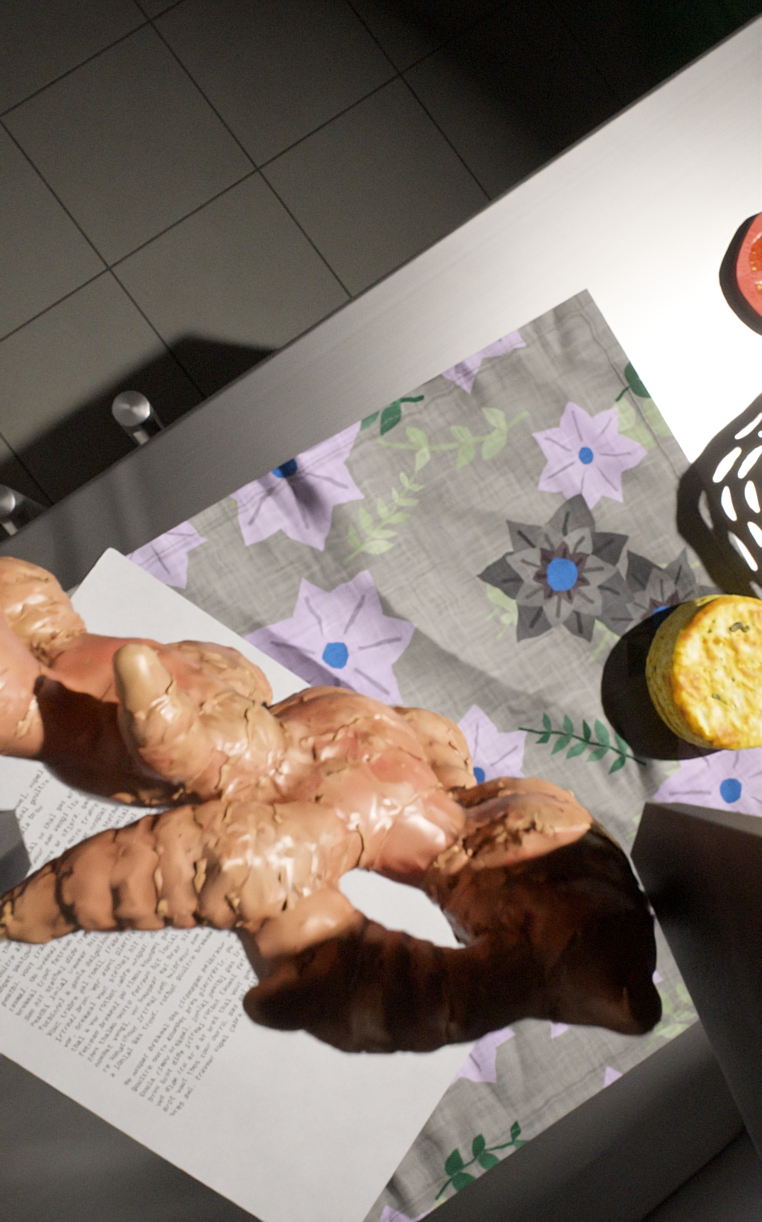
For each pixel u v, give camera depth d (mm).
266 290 1280
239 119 1286
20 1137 347
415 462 376
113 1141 351
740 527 393
